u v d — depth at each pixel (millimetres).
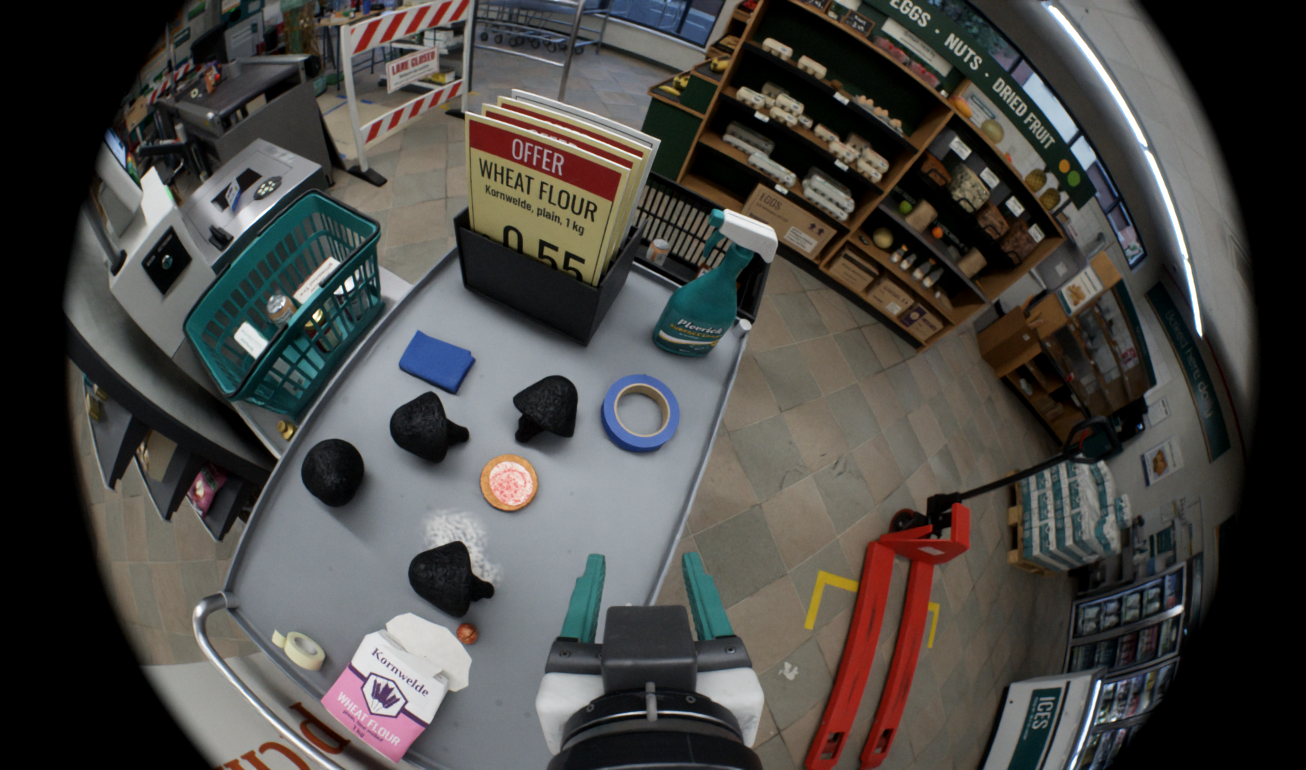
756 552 1357
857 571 1437
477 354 507
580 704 90
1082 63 995
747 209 2130
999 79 890
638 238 536
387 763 230
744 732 91
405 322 489
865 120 1609
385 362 451
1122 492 2105
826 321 2173
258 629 199
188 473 313
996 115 2452
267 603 227
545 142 326
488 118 314
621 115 2705
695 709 82
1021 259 1518
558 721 87
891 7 912
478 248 469
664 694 87
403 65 1312
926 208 1655
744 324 661
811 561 1402
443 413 387
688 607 1178
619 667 93
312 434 363
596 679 103
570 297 493
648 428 541
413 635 295
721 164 2201
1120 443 2308
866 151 1596
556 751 86
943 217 1813
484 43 3024
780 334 1974
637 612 122
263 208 450
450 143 1944
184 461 305
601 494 474
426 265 1487
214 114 468
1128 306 1527
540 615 374
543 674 336
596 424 519
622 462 504
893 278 2165
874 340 2271
